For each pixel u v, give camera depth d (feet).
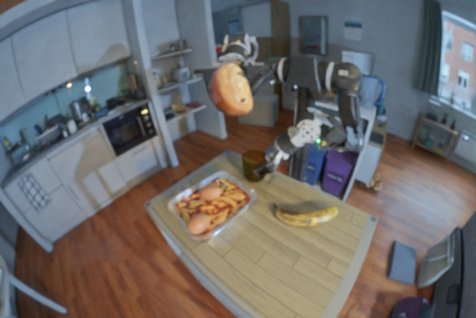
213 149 8.085
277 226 1.469
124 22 4.245
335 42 7.947
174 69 6.845
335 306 0.881
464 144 4.688
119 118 4.995
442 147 6.039
